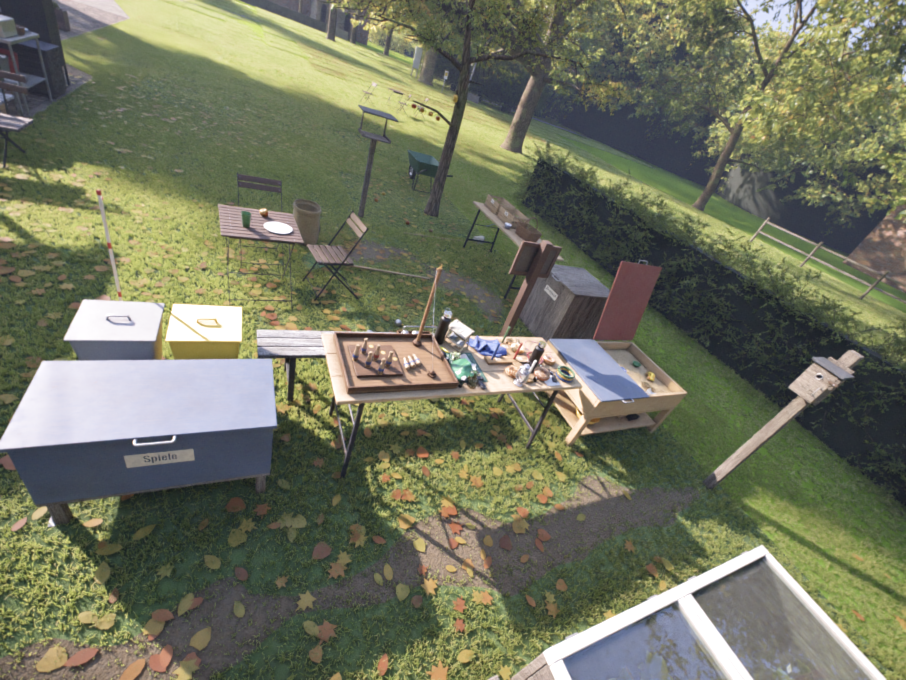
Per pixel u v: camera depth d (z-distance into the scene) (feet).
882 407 15.147
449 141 21.943
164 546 6.472
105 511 6.600
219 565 6.464
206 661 5.553
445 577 7.484
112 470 5.881
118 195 14.465
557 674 4.598
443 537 8.097
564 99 153.254
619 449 12.132
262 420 6.468
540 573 8.147
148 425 5.791
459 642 6.712
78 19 37.498
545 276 11.473
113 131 19.181
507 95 120.025
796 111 58.193
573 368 11.268
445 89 120.507
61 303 9.734
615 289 12.548
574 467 10.901
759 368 18.756
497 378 8.791
